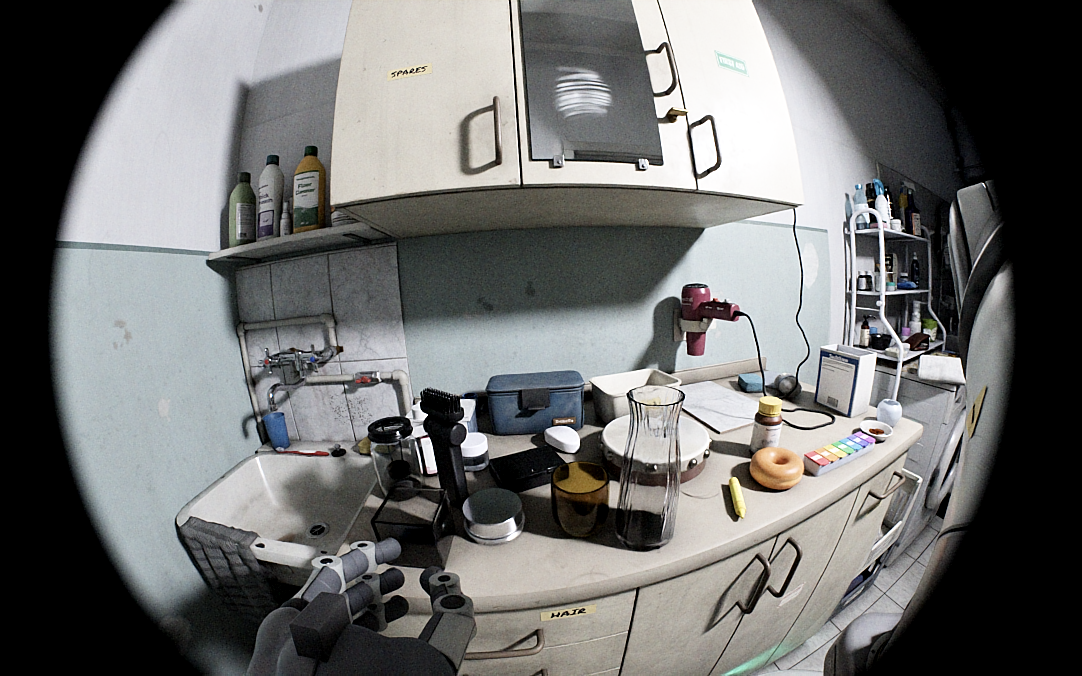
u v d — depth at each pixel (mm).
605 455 532
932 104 1001
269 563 407
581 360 882
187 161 484
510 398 680
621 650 349
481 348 848
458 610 161
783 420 571
